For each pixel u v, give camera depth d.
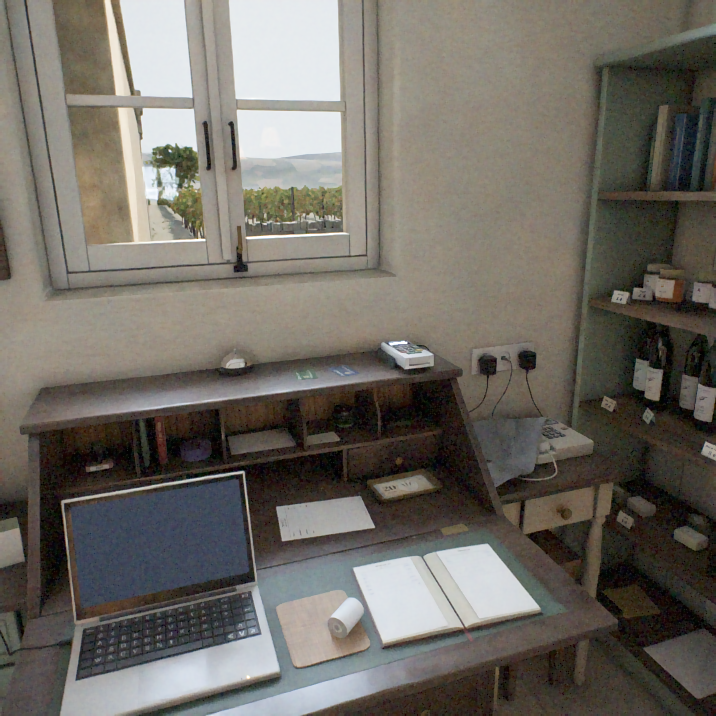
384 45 1.550
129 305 1.446
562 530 2.062
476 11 1.534
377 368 1.517
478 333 1.791
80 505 1.030
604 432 1.978
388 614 1.034
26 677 0.927
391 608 1.048
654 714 1.684
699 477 1.864
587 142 1.741
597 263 1.789
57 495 1.297
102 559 1.035
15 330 1.378
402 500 1.429
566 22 1.622
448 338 1.762
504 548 1.231
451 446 1.538
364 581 1.122
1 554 1.211
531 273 1.797
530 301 1.822
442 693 1.439
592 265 1.785
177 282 1.574
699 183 1.558
